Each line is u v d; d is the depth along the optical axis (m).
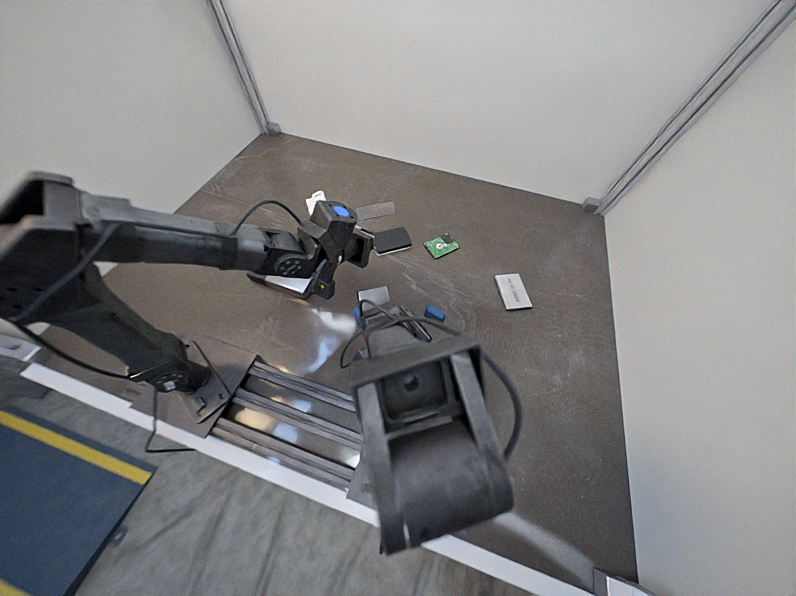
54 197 0.236
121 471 1.172
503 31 0.650
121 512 1.091
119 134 0.670
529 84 0.719
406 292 0.737
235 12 0.796
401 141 0.970
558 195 0.953
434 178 0.992
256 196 0.906
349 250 0.507
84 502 1.100
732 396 0.410
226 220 0.845
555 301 0.742
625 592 0.428
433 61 0.743
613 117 0.721
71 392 0.579
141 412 0.530
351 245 0.516
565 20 0.604
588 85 0.683
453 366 0.182
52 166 0.579
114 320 0.332
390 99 0.862
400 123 0.917
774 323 0.387
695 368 0.476
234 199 0.894
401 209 0.902
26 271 0.228
